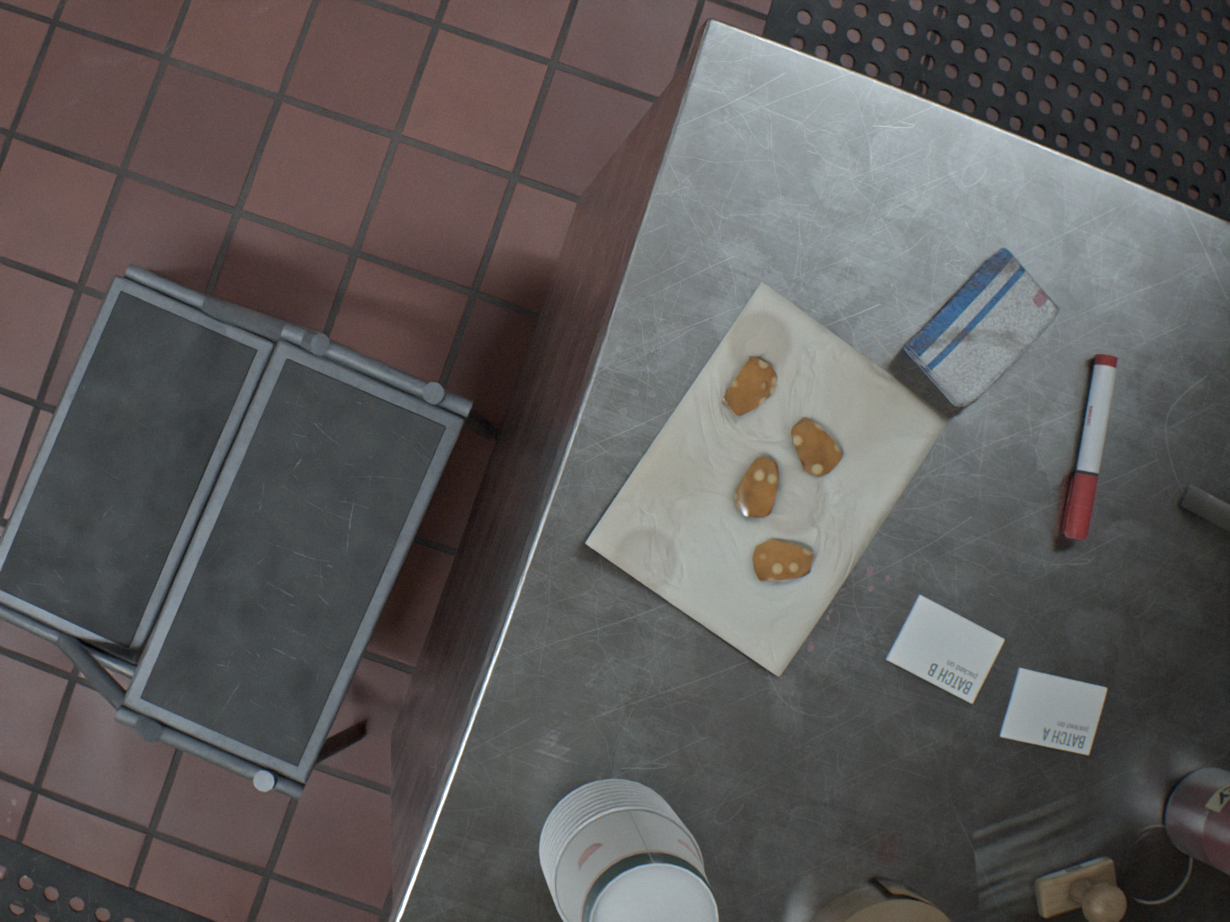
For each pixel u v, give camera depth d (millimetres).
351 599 1539
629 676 1068
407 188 2026
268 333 1637
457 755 1064
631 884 876
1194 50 2044
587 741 1064
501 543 1338
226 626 1535
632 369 1089
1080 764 1061
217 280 2014
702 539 1077
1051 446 1084
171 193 2024
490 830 1058
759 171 1102
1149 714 1064
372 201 2025
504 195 2026
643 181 1217
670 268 1096
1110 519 1079
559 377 1350
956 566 1076
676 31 2047
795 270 1096
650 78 2041
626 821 953
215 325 1786
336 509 1547
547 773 1062
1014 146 1105
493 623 1172
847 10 2045
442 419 1558
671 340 1091
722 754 1063
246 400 1779
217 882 1938
